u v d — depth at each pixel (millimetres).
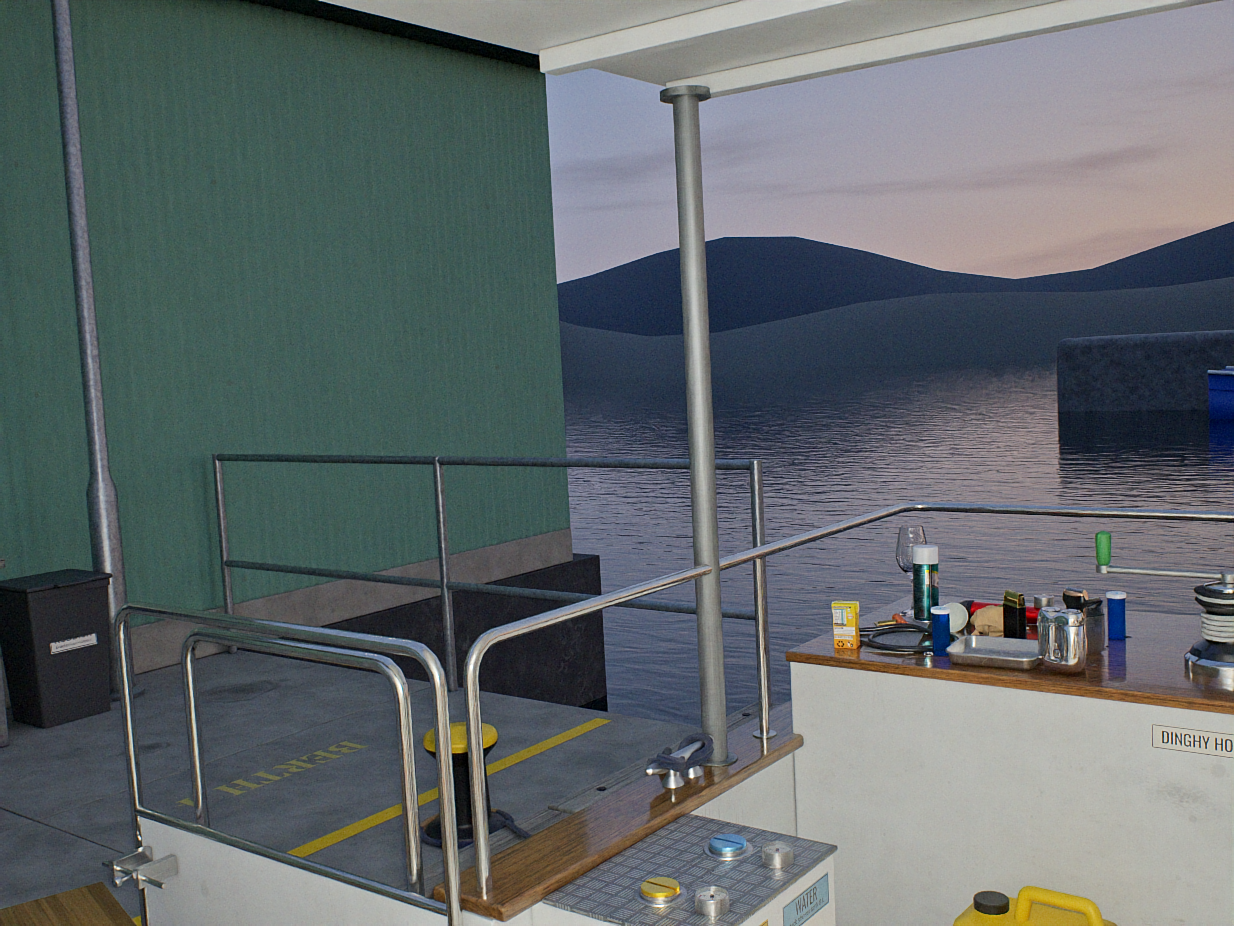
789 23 2210
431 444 8057
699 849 2285
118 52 6241
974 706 2606
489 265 8490
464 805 3932
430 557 8062
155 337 6438
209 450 6713
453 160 8190
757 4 2026
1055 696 2499
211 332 6715
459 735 3927
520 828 3556
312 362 7274
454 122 8189
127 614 2573
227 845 2437
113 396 6257
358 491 7579
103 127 6193
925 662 2683
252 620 2312
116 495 5869
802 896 2176
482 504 8458
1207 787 2340
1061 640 2514
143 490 6399
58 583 5446
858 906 2823
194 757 2548
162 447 6473
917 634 2935
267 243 7000
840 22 2220
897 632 2963
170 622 6510
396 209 7794
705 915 2015
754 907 2035
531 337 8843
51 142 5968
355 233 7515
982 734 2601
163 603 6489
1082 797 2487
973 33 2237
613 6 2045
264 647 2361
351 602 7508
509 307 8645
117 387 6263
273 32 7009
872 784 2769
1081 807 2490
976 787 2621
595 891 2128
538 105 8874
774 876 2151
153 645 6431
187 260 6586
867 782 2776
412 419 7920
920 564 3047
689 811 2481
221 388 6767
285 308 7118
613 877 2182
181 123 6550
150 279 6409
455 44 8051
